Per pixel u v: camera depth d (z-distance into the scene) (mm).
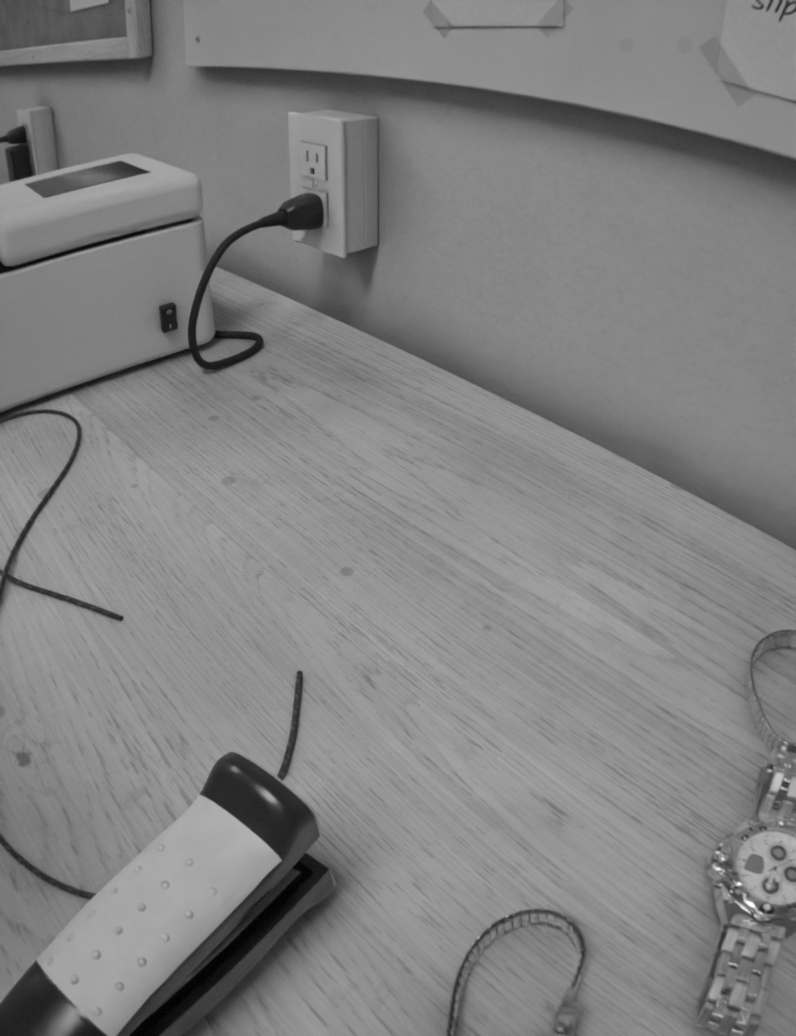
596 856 282
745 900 238
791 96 323
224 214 792
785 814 272
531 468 501
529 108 467
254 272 793
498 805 303
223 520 453
